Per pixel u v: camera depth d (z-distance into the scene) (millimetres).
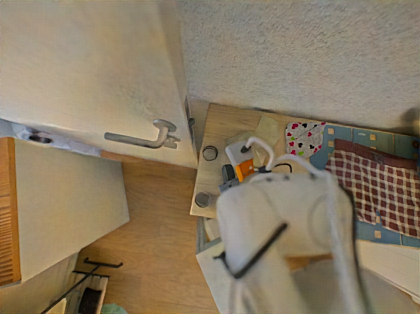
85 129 500
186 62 331
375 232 416
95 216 874
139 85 170
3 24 120
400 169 434
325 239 97
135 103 220
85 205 820
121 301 1145
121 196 1198
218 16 229
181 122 260
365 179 429
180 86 171
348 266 69
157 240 1224
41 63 164
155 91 176
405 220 415
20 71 191
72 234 705
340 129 461
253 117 461
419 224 413
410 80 287
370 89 325
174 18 113
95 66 151
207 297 1168
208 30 253
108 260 1189
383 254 584
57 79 193
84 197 826
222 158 437
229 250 109
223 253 140
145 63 132
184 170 1326
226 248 118
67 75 178
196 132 815
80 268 1173
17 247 499
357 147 443
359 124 472
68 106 294
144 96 193
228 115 460
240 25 237
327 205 98
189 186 1304
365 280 96
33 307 898
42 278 925
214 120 456
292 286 82
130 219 1244
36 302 912
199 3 216
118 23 100
